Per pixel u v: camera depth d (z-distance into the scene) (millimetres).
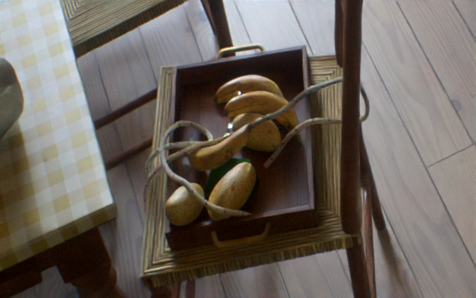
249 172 1788
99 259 1643
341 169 1680
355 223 1761
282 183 1849
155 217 1849
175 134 1908
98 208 1463
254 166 1879
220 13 2259
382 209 2374
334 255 2319
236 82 1960
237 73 2004
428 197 2379
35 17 1700
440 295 2230
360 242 1796
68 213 1464
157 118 1981
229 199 1762
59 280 2367
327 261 2312
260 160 1885
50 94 1599
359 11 1460
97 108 2654
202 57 2714
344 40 1498
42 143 1544
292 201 1824
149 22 2811
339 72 1992
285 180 1852
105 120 2280
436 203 2367
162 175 1902
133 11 2158
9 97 1517
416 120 2511
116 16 2153
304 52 1970
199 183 1872
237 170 1785
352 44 1493
